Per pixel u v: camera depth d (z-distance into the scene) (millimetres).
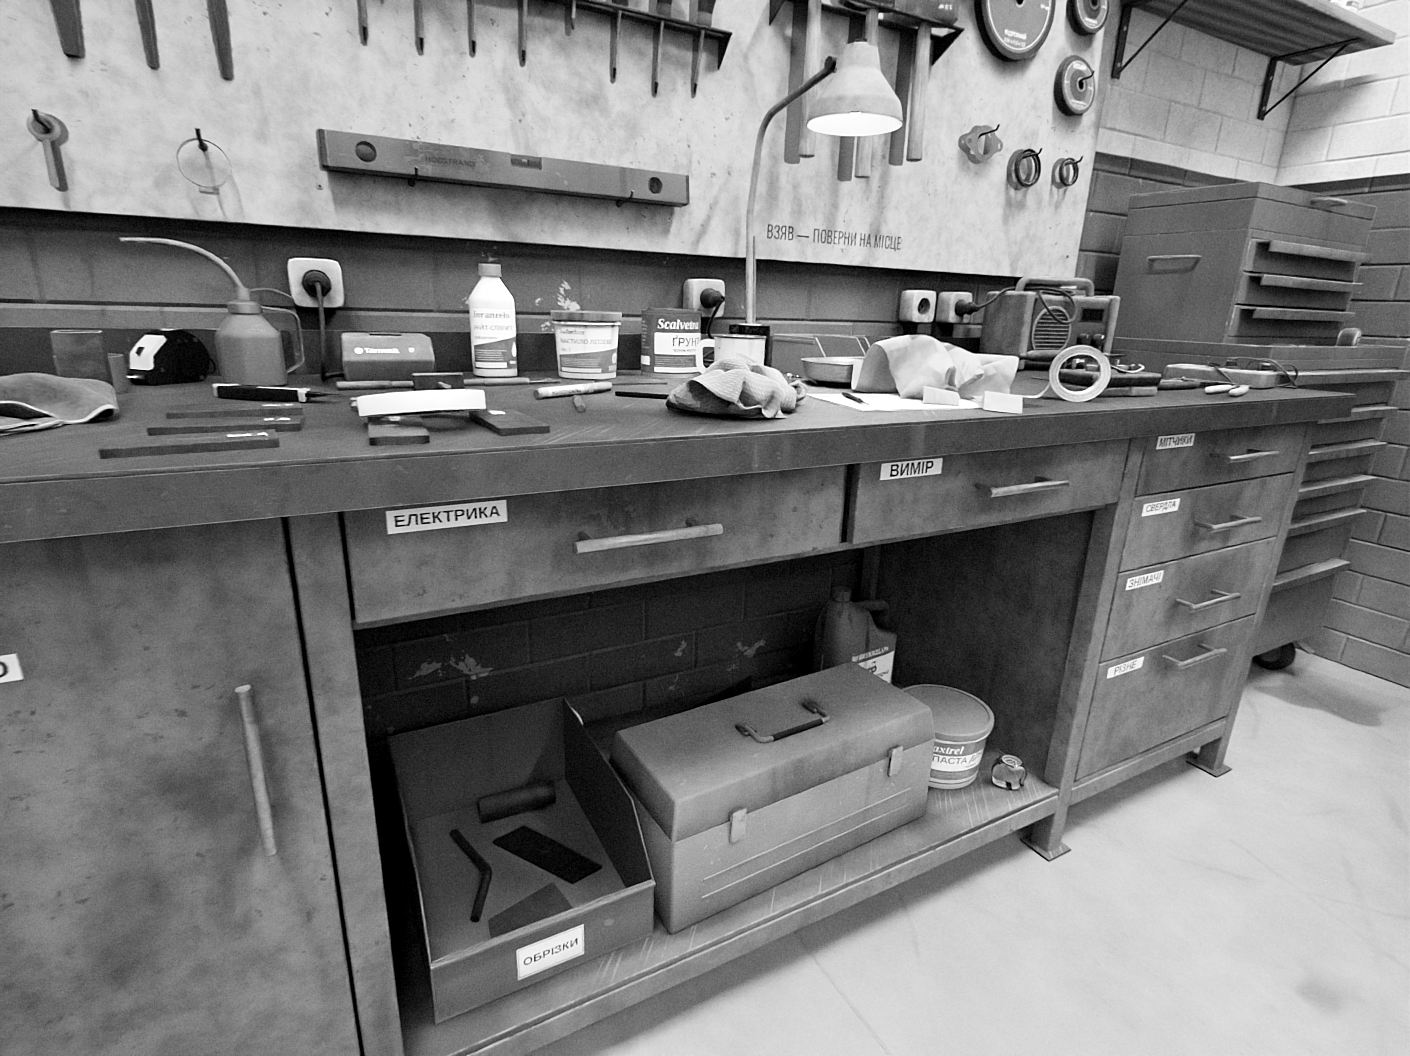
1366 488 2194
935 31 1525
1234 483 1404
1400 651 2169
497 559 733
